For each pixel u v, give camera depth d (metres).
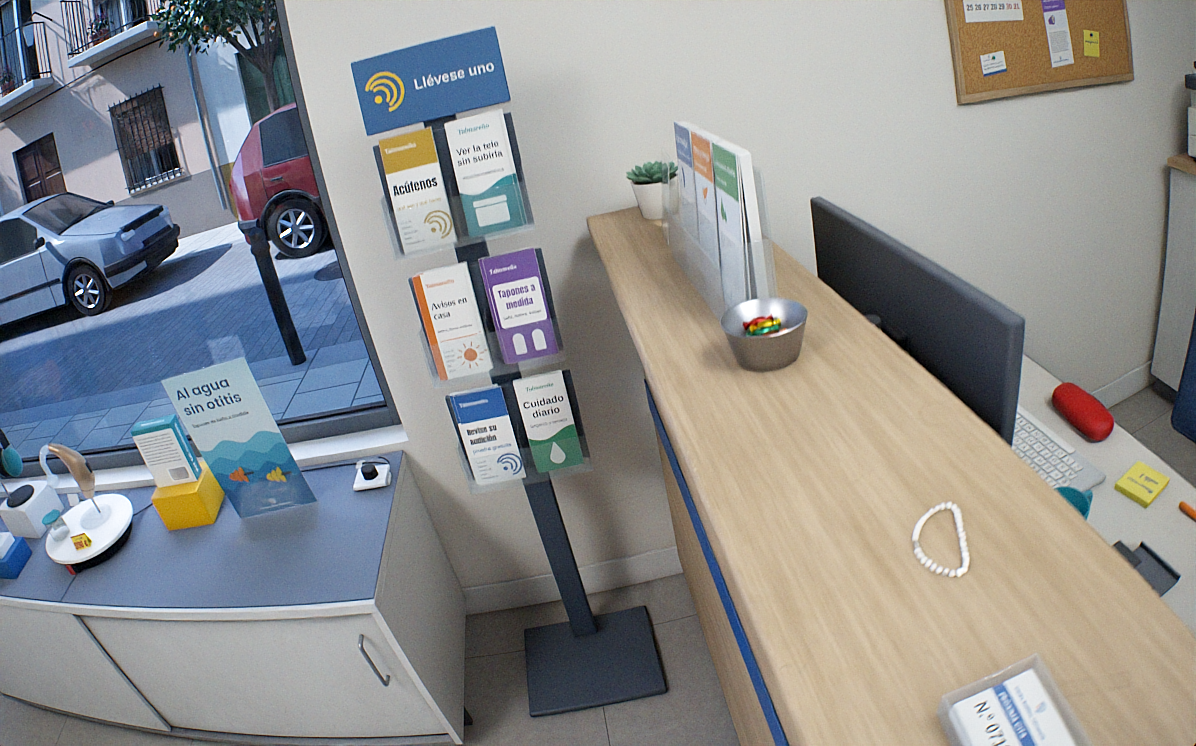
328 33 1.346
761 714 0.826
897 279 0.825
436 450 1.664
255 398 1.315
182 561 1.274
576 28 1.409
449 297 1.306
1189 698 0.211
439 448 1.663
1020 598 0.360
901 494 0.503
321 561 1.260
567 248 1.549
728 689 1.199
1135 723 0.222
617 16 1.411
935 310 0.738
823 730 0.319
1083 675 0.277
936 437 0.558
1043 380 1.089
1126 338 1.874
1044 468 0.857
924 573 0.416
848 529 0.484
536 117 1.456
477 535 1.756
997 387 0.622
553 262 1.555
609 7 1.403
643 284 1.055
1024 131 1.595
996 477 0.483
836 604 0.416
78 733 1.234
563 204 1.519
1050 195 1.662
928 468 0.523
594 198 1.523
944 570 0.407
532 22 1.395
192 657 1.190
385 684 1.199
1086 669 0.280
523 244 1.535
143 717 1.236
